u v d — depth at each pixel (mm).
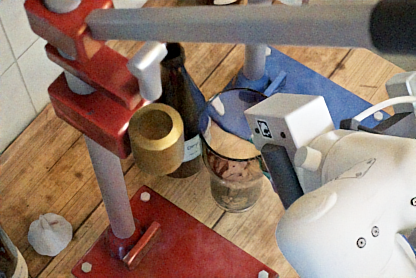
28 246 934
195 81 1042
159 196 950
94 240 938
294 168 726
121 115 602
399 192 570
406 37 321
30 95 929
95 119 601
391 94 731
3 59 840
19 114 932
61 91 612
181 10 445
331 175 647
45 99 965
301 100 718
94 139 632
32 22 535
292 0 1635
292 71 1032
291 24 373
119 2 991
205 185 971
